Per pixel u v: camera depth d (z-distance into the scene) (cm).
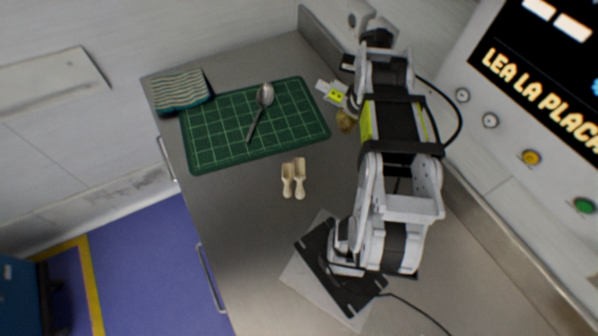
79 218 158.1
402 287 69.3
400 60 41.6
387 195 29.2
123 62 103.7
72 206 145.4
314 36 108.4
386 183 83.5
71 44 91.4
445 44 64.6
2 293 111.3
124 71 106.4
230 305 66.4
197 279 153.6
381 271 34.0
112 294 148.9
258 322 64.8
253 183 82.4
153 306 146.5
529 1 40.2
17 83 90.9
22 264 127.3
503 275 71.2
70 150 121.7
